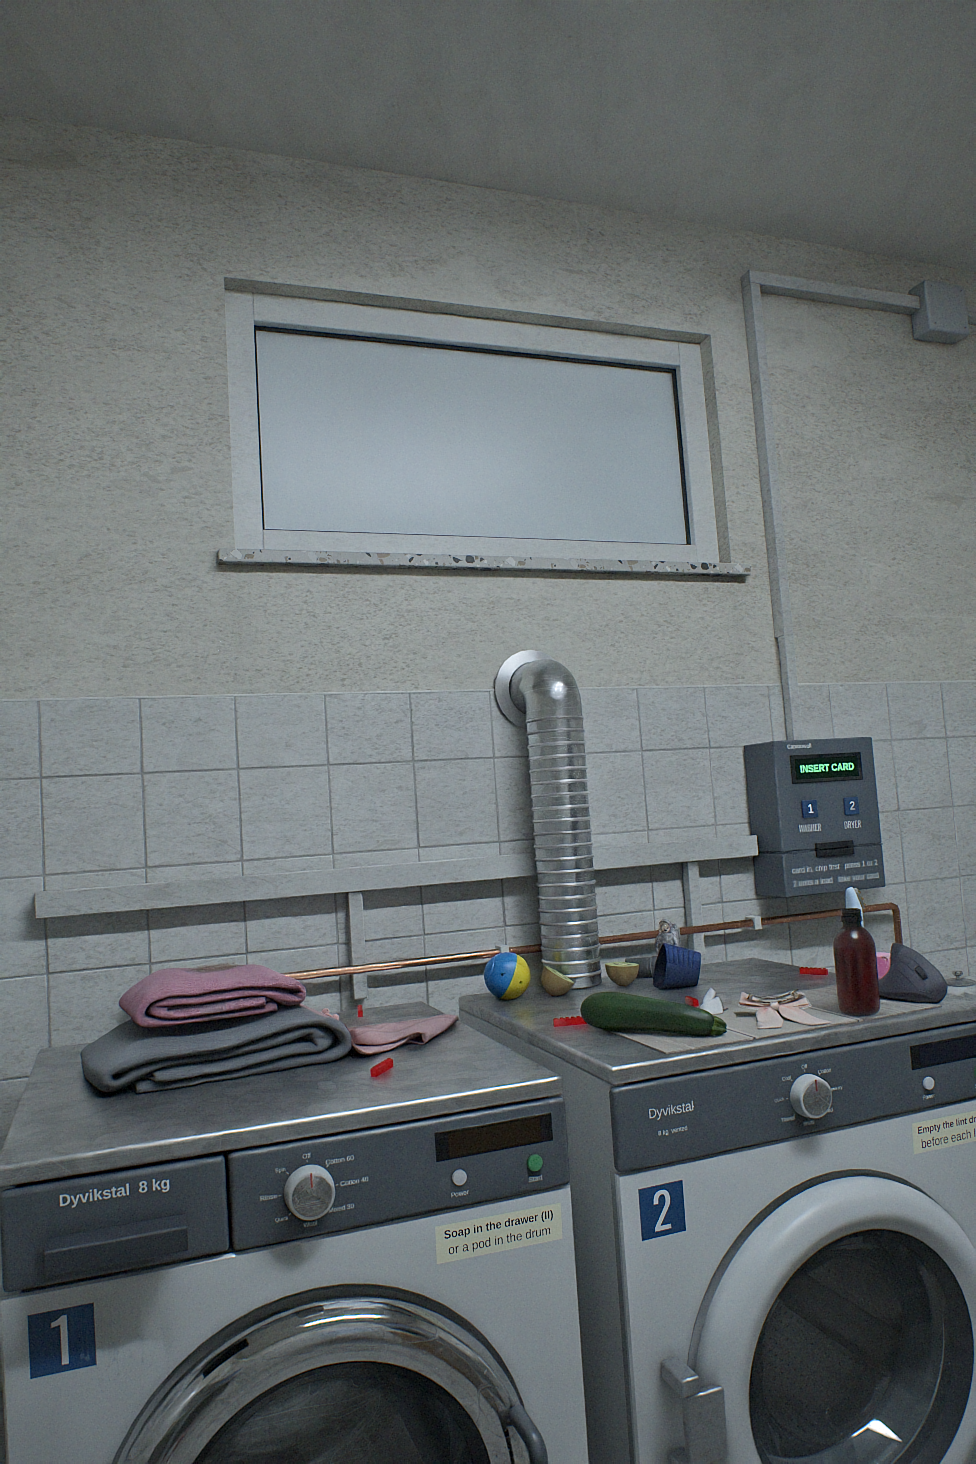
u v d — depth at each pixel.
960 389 2.324
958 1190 1.325
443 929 1.766
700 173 1.943
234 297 1.797
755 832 1.975
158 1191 0.989
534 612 1.894
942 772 2.183
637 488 2.074
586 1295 1.252
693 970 1.632
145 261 1.709
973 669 2.251
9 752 1.556
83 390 1.653
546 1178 1.127
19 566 1.594
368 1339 1.001
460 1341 1.043
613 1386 1.187
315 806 1.711
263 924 1.662
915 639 2.202
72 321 1.658
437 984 1.752
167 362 1.705
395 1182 1.069
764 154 1.895
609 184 1.962
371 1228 1.060
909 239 2.222
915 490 2.245
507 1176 1.112
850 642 2.140
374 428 1.891
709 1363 1.145
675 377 2.124
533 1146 1.125
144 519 1.667
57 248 1.661
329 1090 1.149
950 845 2.171
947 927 2.146
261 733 1.692
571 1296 1.127
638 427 2.090
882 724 2.139
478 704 1.830
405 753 1.774
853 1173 1.280
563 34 1.565
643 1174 1.172
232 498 1.721
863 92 1.736
